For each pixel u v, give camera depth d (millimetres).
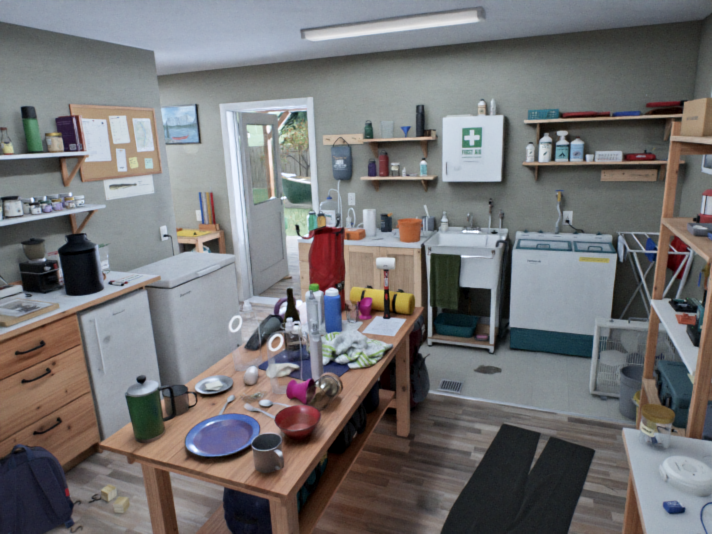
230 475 1447
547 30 3590
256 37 3467
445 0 2685
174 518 1802
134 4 2527
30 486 2158
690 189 3413
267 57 4327
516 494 2357
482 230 4229
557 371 3570
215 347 3714
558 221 3929
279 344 2364
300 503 1913
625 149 3705
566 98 3769
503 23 3309
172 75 5046
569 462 2576
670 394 2039
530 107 3878
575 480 2443
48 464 2190
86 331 2687
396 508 2315
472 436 2844
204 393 1891
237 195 5168
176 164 5300
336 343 2192
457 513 2261
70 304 2603
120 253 3579
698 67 3383
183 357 3386
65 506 2247
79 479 2595
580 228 3956
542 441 2772
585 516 2220
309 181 7951
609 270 3532
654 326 2318
